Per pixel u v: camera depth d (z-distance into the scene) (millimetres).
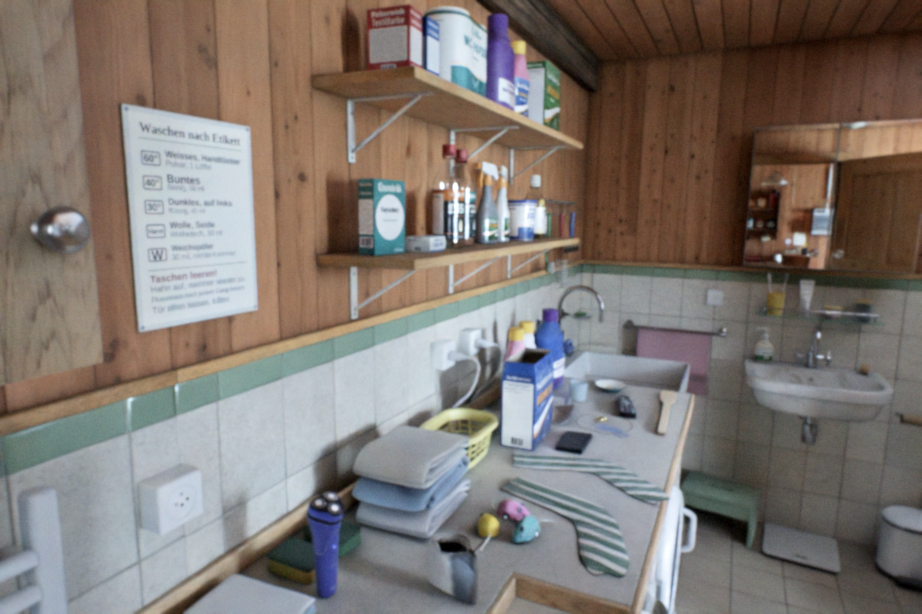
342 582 983
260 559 1045
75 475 750
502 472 1409
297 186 1093
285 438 1107
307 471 1173
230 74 932
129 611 836
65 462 738
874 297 2577
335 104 1175
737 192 2764
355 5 1208
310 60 1098
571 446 1537
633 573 1018
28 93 408
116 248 784
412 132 1453
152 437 847
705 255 2862
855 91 2513
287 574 989
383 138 1338
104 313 777
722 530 2832
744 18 2280
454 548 982
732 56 2696
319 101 1131
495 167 1630
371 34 1141
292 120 1067
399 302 1460
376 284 1360
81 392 757
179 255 869
